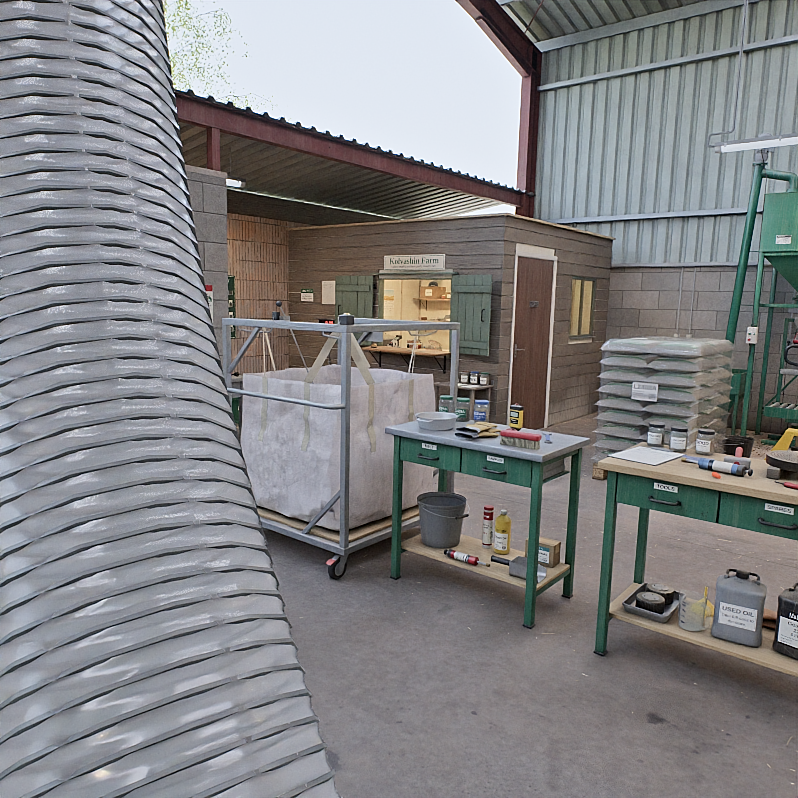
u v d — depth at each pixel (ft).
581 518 15.686
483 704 8.329
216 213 19.066
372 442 12.313
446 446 10.970
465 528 14.798
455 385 13.846
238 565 0.896
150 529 0.843
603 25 30.497
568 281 27.212
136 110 1.127
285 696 0.845
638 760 7.370
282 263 29.592
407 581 11.928
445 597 11.319
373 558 12.952
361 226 26.897
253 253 28.286
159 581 0.813
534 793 6.835
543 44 32.380
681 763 7.339
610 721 8.050
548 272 25.747
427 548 11.883
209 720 0.752
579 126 31.872
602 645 9.528
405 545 12.003
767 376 26.947
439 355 24.090
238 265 27.753
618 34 30.184
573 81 31.400
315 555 13.033
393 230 25.882
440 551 11.755
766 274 26.592
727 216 28.148
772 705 8.455
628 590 10.329
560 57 32.129
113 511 0.842
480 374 24.118
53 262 0.964
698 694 8.657
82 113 1.054
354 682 8.740
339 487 11.955
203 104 18.694
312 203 31.337
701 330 28.351
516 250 23.524
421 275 25.328
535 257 24.701
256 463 13.262
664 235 29.838
